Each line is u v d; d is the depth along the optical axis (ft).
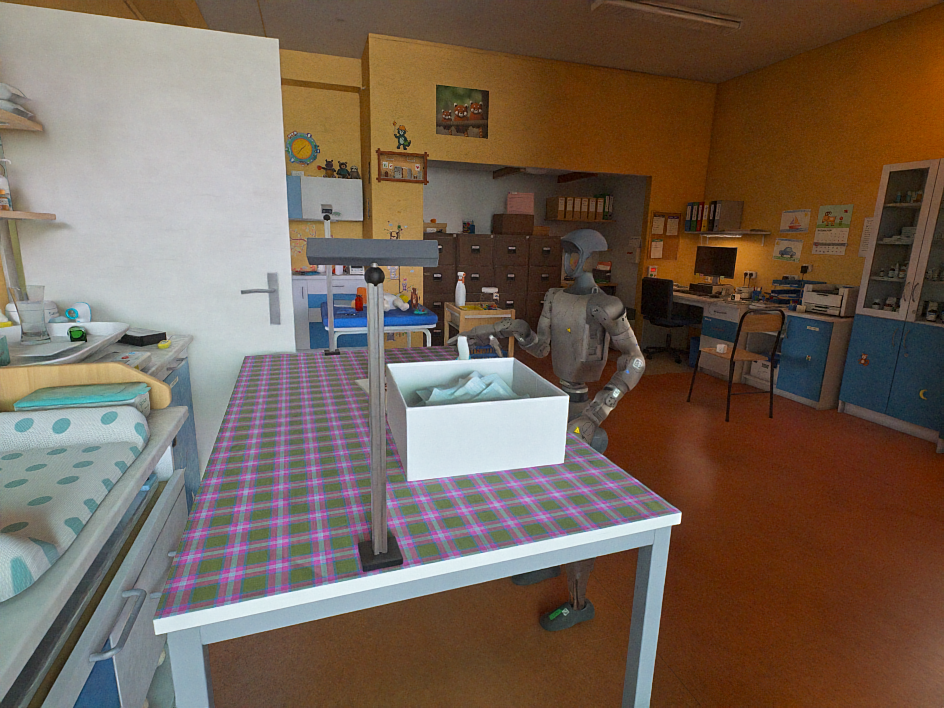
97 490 2.409
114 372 3.509
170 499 3.463
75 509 2.229
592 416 4.739
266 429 4.102
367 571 2.415
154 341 5.654
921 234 11.042
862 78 13.448
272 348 7.090
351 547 2.596
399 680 4.886
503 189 19.813
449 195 19.212
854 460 10.148
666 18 12.364
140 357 4.597
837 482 9.190
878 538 7.465
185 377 6.122
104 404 3.176
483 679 4.921
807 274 15.187
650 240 18.673
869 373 12.209
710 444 10.761
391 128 15.099
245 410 4.521
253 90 6.347
